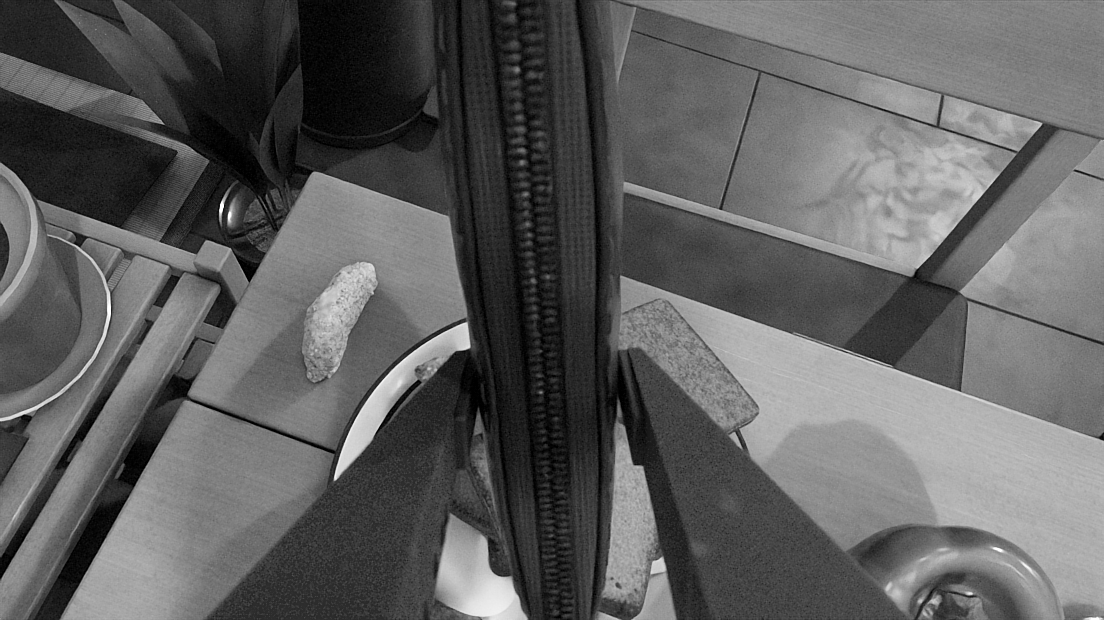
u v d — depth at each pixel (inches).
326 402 16.54
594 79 4.25
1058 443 17.40
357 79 46.34
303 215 18.22
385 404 14.82
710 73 56.31
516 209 4.68
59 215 29.17
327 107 48.37
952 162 54.82
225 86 37.57
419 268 17.91
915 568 12.69
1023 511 16.74
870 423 17.26
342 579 3.69
